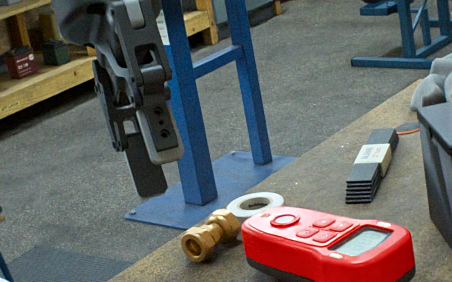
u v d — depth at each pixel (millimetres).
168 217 3147
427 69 4193
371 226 678
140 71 626
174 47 3024
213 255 777
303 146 3568
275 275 696
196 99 3119
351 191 830
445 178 690
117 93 693
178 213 3163
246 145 3686
